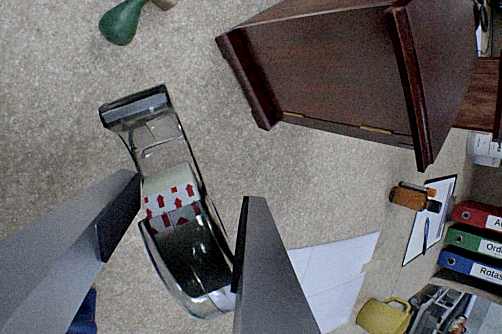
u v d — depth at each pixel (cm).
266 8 29.6
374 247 48.7
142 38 21.9
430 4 14.5
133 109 9.2
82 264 6.0
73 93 18.7
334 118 22.3
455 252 81.1
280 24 20.7
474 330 304.0
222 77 26.9
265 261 6.9
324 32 18.2
